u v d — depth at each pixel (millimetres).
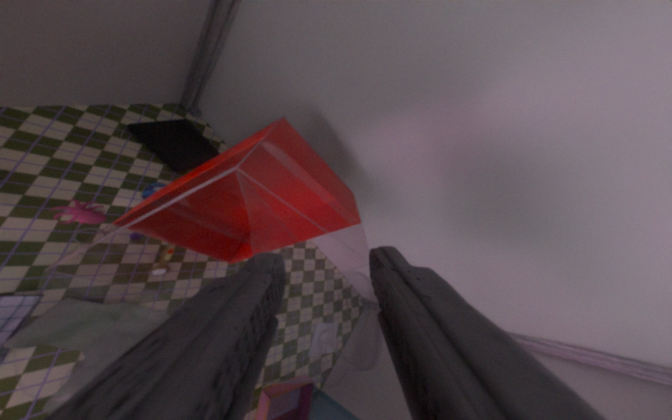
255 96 317
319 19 209
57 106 283
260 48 261
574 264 242
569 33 141
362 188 331
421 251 359
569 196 201
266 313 64
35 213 246
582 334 304
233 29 262
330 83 246
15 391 208
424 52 185
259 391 361
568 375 311
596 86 150
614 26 131
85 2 188
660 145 153
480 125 200
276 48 250
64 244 255
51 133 272
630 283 226
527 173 206
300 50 238
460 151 224
